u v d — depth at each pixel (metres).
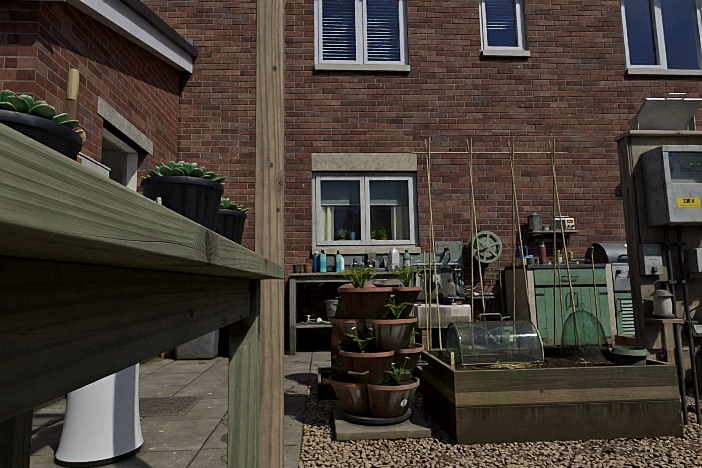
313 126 5.445
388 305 2.125
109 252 0.209
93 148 3.326
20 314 0.225
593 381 2.036
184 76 5.422
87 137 3.241
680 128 2.519
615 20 5.883
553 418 2.004
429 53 5.660
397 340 2.149
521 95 5.669
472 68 5.672
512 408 1.998
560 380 2.027
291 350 4.587
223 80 5.445
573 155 5.611
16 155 0.128
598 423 2.014
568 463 1.765
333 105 5.495
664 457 1.788
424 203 5.417
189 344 4.390
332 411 2.543
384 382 2.150
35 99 2.649
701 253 2.261
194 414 2.507
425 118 5.553
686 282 2.284
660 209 2.283
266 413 1.135
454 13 5.750
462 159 5.511
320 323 4.738
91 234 0.170
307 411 2.529
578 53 5.794
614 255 4.910
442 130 5.542
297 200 5.322
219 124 5.377
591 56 5.795
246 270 0.530
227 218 0.788
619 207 5.563
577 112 5.688
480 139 5.558
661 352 2.943
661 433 2.026
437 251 5.329
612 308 4.781
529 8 5.826
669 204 2.233
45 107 0.355
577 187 5.562
